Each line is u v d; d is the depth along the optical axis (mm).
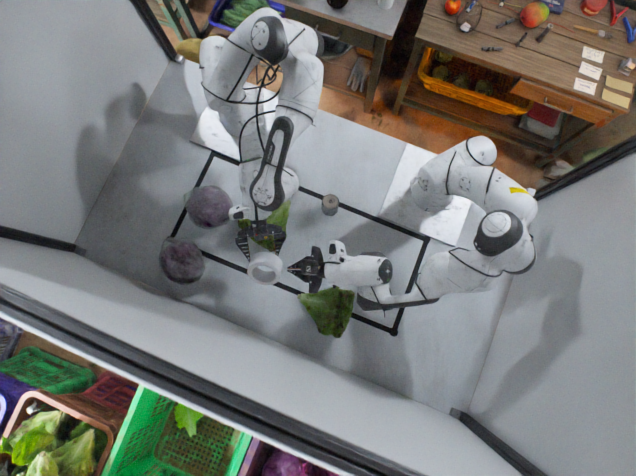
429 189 1218
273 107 1642
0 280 733
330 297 1405
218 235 1563
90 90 1337
